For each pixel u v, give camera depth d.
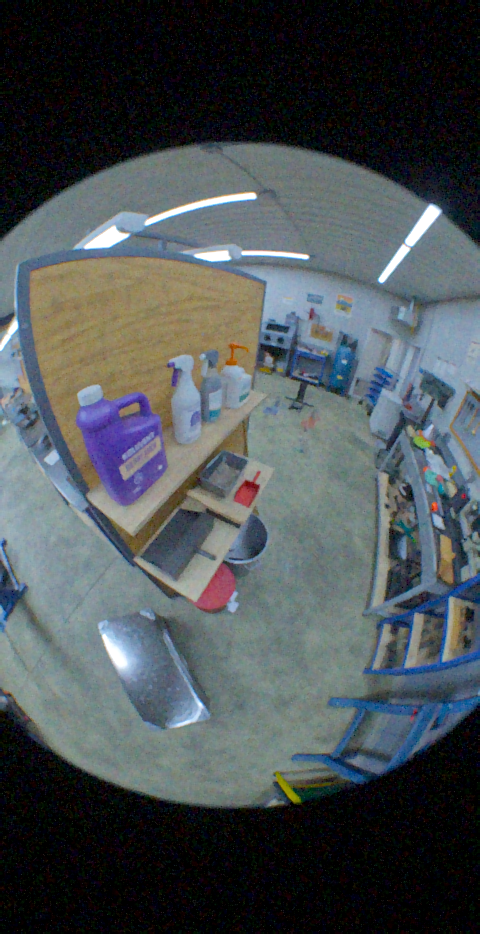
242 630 1.272
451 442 1.523
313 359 4.835
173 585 0.734
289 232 1.457
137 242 1.630
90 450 0.353
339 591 1.501
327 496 2.278
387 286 2.355
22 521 1.552
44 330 0.202
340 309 3.599
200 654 1.109
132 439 0.396
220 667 1.049
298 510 2.113
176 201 0.648
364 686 0.825
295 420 3.438
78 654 0.863
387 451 3.110
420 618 0.816
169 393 0.648
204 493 1.081
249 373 1.178
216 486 1.037
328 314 3.837
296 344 4.638
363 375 6.526
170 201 0.625
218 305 0.630
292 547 1.809
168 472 0.560
